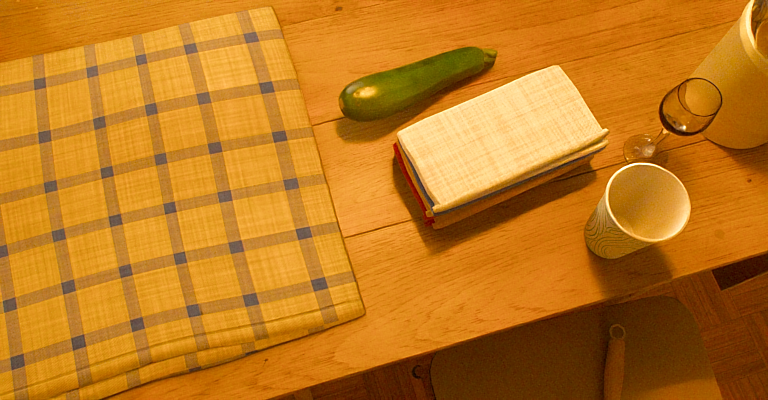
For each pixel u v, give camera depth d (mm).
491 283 696
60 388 642
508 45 798
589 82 783
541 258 707
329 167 737
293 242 699
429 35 800
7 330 658
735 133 725
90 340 657
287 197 718
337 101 766
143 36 775
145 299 673
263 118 738
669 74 790
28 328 660
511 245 711
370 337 674
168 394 650
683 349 976
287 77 751
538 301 691
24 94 737
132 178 715
